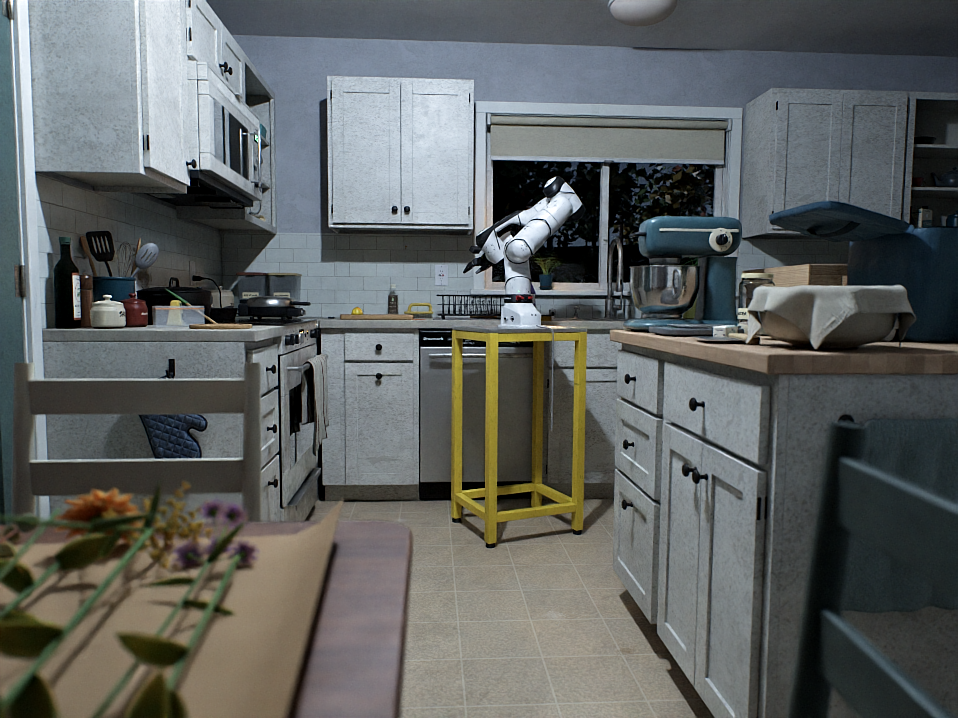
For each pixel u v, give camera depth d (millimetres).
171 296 2506
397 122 3545
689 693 1783
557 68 3899
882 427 1221
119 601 567
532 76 3894
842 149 3700
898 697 458
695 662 1612
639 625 2158
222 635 510
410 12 3469
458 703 1732
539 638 2070
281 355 2612
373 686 447
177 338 2091
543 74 3897
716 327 1695
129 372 2090
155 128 2108
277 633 491
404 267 3926
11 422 1945
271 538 720
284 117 3828
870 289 1272
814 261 4072
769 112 3700
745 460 1403
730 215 4009
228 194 2821
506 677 1854
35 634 433
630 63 3922
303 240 3879
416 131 3562
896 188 3736
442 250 3932
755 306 1400
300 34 3764
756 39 3792
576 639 2066
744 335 1550
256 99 3794
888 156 3727
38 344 2039
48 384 1065
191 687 441
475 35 3762
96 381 1070
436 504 3436
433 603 2306
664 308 2111
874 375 1280
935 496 446
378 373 3324
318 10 3452
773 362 1240
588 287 4055
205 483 1086
